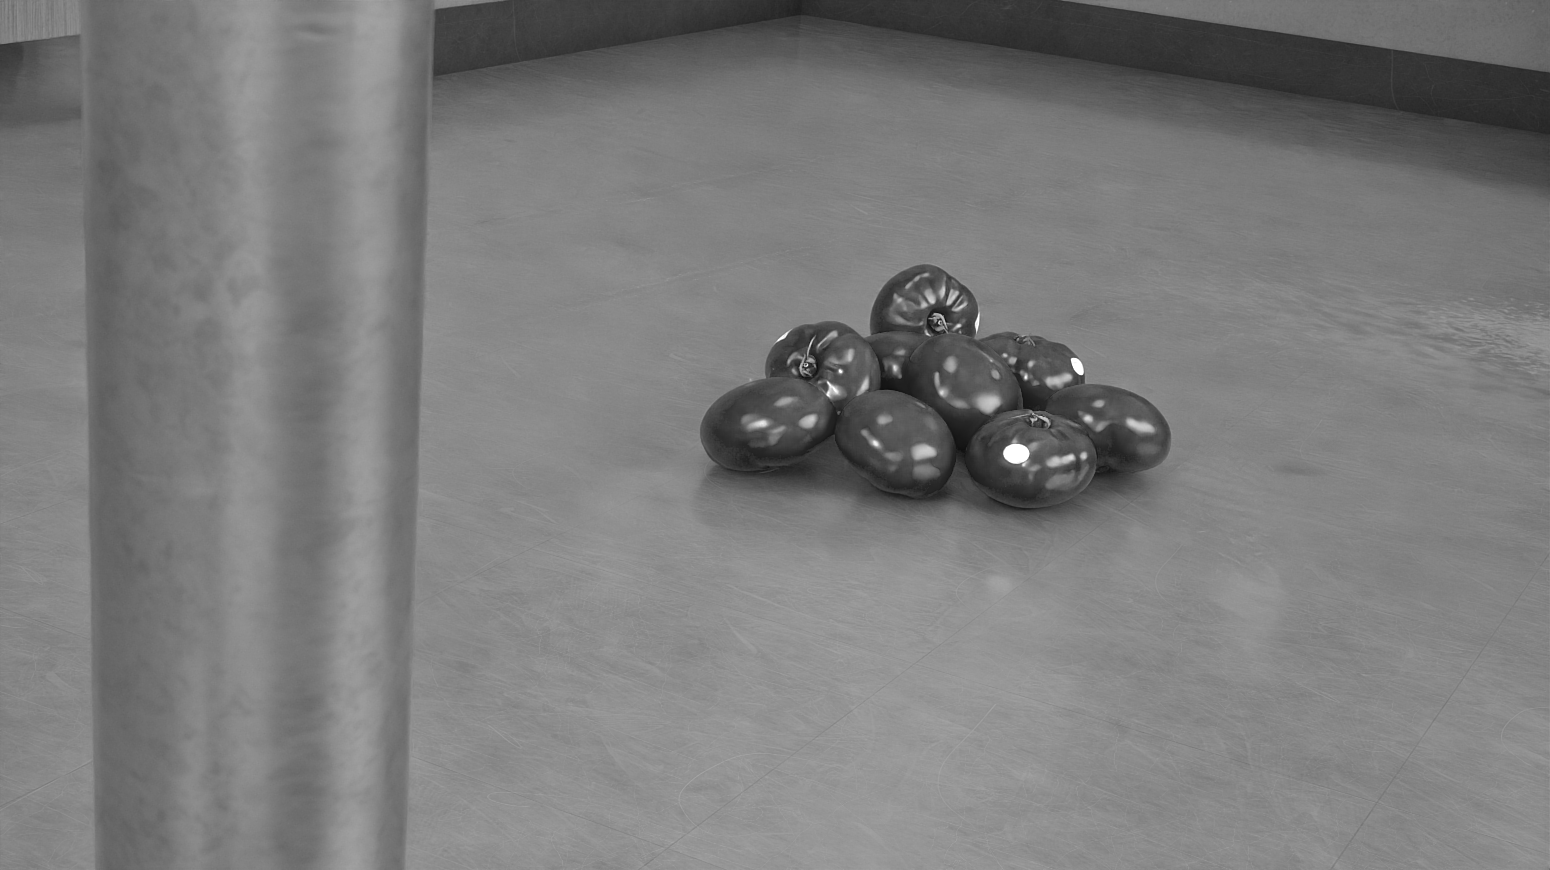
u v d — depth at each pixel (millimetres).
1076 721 1384
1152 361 2178
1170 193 2965
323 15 302
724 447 1734
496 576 1528
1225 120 3554
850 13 4263
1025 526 1708
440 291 2208
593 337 2099
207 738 332
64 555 1502
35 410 1774
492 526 1617
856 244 2542
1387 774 1349
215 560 323
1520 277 2660
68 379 1855
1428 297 2525
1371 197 3052
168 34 300
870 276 2407
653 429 1856
